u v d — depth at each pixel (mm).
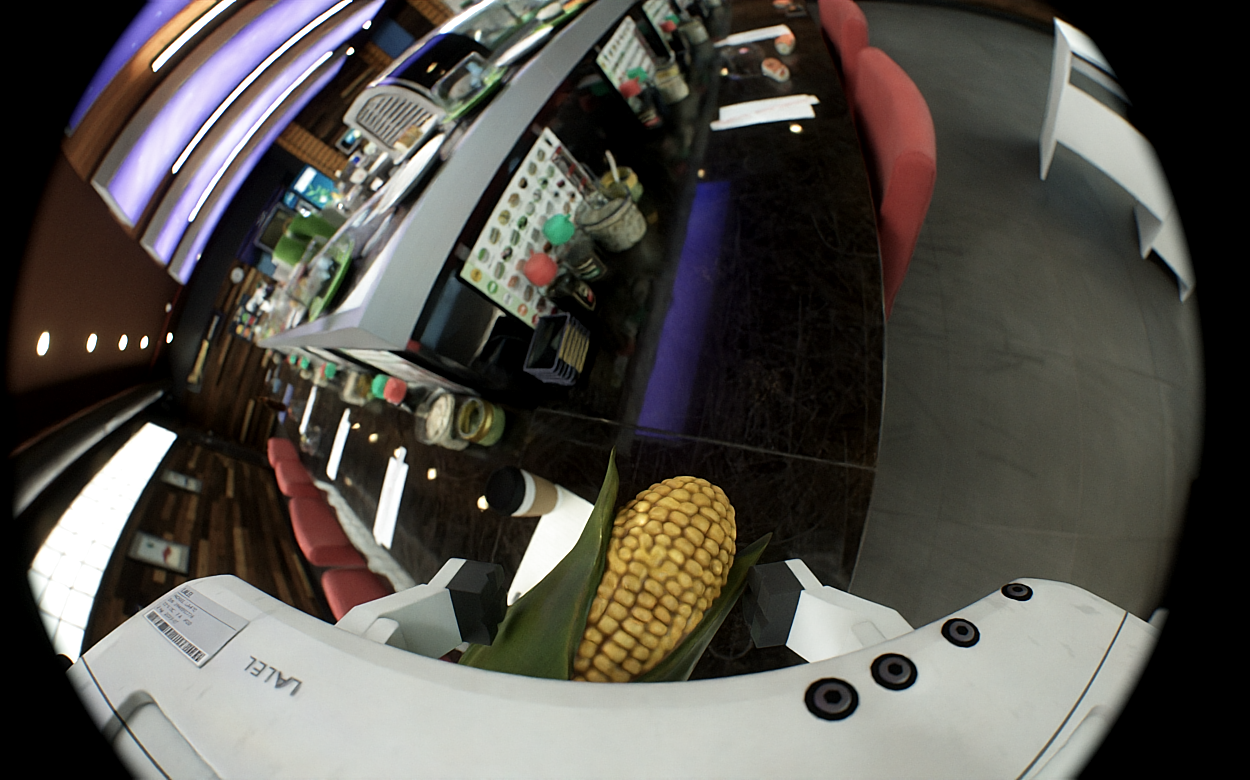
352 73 4380
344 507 930
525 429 612
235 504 2796
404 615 64
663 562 83
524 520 551
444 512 658
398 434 846
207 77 666
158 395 2689
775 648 317
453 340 478
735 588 87
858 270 400
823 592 67
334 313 453
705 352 487
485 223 486
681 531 89
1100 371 397
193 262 2621
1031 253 636
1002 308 709
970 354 767
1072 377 489
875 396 350
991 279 747
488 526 586
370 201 714
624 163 744
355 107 672
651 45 770
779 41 586
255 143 2543
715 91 683
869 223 405
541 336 571
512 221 514
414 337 427
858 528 318
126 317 1395
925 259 919
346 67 4202
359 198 3308
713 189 575
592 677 66
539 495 470
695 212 578
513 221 516
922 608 648
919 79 1022
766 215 502
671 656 72
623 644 70
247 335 4900
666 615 76
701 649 78
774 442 402
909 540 745
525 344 590
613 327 585
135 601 623
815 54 561
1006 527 563
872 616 53
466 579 80
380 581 717
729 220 536
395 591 675
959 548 643
